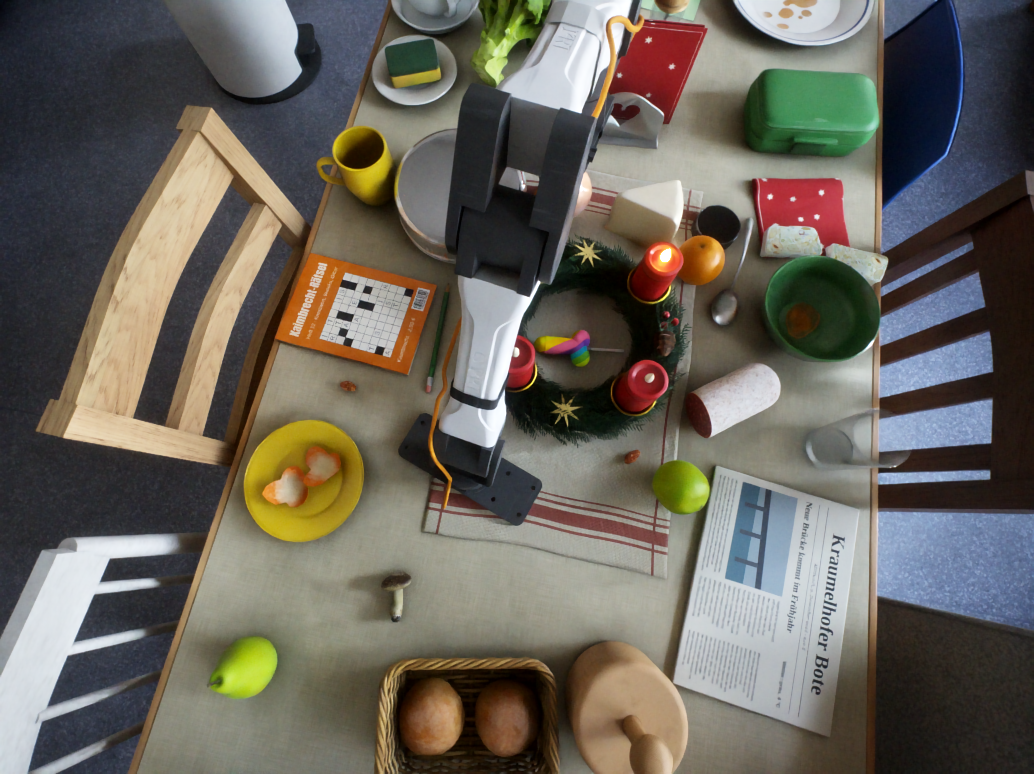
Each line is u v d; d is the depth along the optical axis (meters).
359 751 0.591
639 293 0.650
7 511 1.382
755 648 0.610
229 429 0.723
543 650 0.618
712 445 0.681
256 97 1.710
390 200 0.780
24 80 1.755
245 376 0.744
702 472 0.672
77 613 0.561
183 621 0.627
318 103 1.727
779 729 0.595
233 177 0.643
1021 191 0.580
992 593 1.321
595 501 0.661
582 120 0.316
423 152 0.713
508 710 0.553
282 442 0.672
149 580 0.657
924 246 0.700
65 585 0.536
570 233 0.762
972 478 1.397
